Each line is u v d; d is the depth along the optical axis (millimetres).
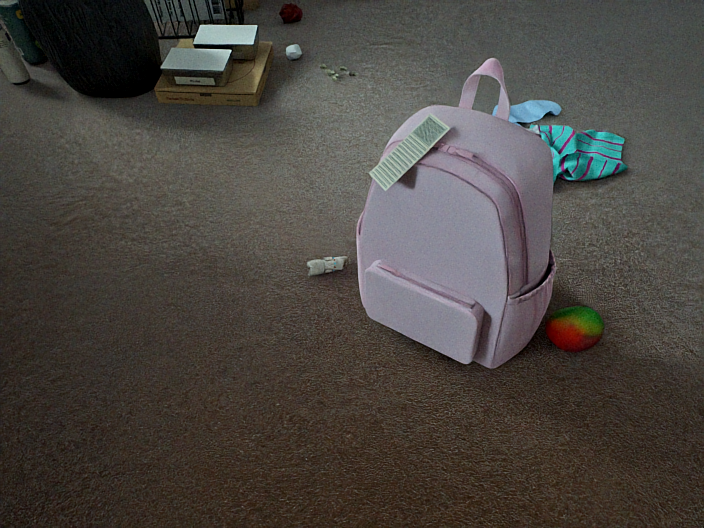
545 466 858
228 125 1494
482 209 758
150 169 1382
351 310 1068
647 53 1605
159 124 1507
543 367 969
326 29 1817
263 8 1926
